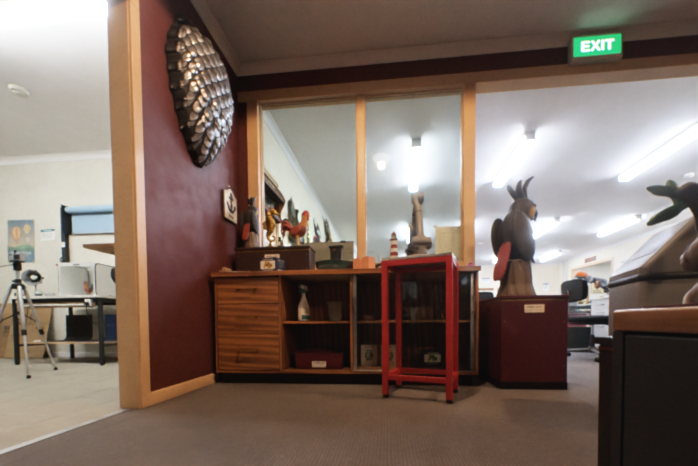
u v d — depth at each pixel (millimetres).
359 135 2650
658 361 329
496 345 2095
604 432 804
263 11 2217
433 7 2200
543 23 2326
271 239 2585
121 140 1593
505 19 2292
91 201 4089
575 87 2971
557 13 2251
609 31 2383
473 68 2527
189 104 1916
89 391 2061
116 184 1603
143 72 1675
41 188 4155
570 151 4104
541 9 2221
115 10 1574
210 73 1975
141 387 1633
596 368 2833
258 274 2198
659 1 2172
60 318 4189
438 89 2586
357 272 2128
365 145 2663
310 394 1921
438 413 1506
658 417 329
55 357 4155
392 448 1098
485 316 2314
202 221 2201
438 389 2029
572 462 979
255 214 2557
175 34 1851
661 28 2356
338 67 2633
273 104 2732
